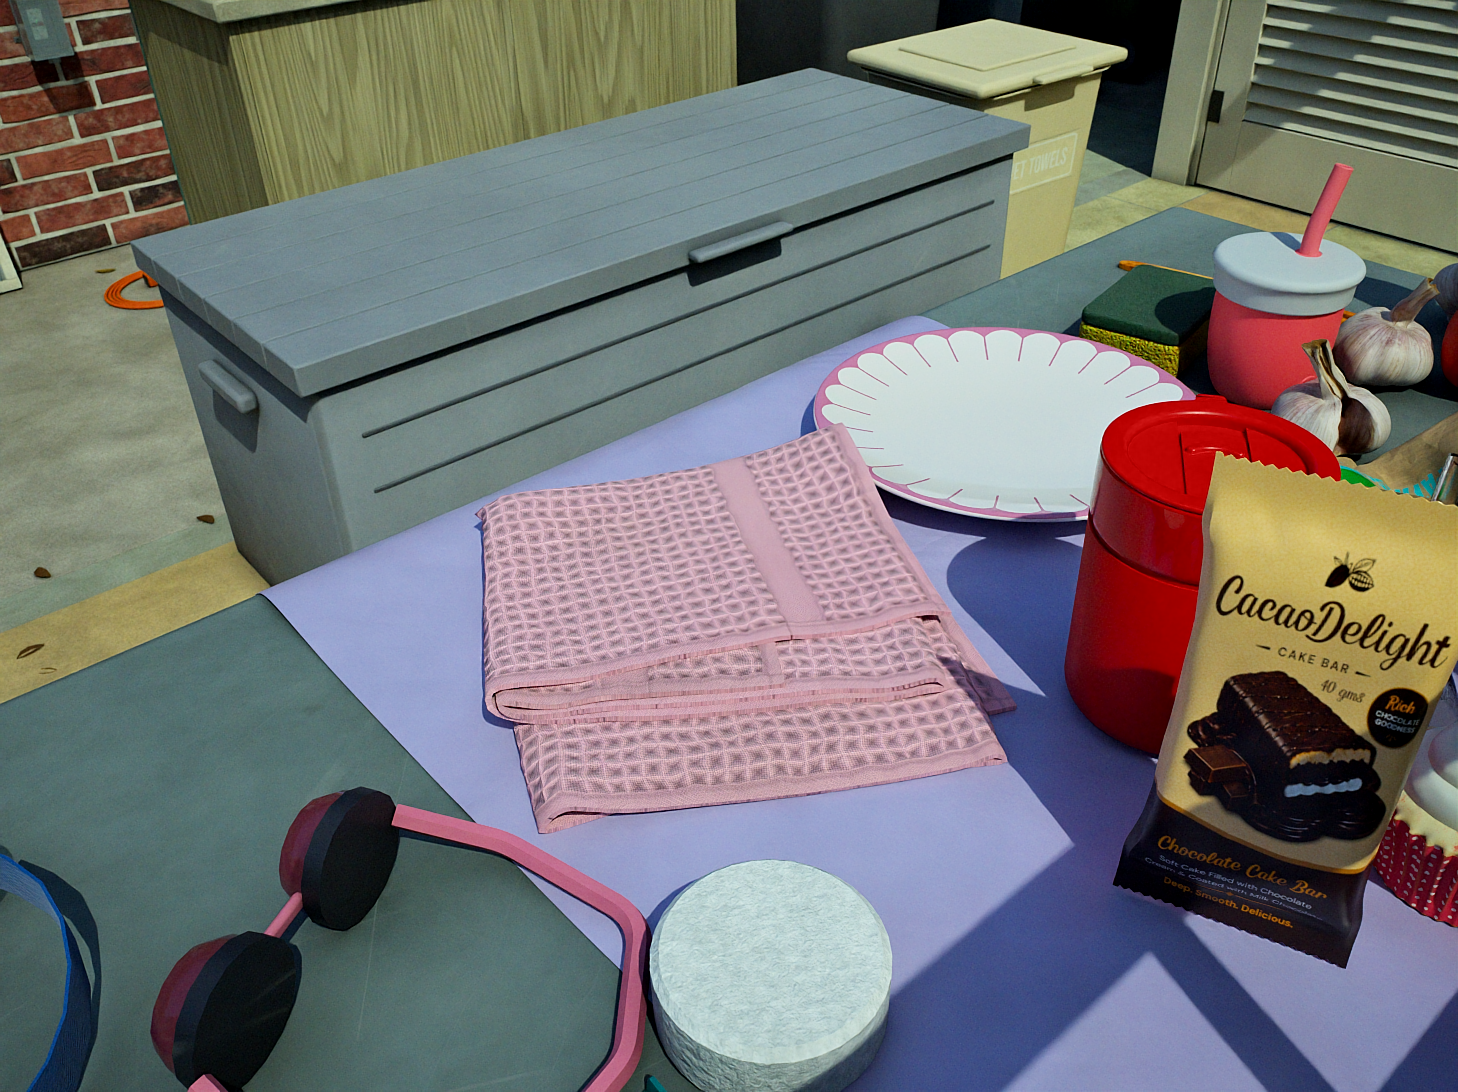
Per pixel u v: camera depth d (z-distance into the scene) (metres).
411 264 1.869
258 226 2.015
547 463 1.957
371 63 2.229
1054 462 0.667
